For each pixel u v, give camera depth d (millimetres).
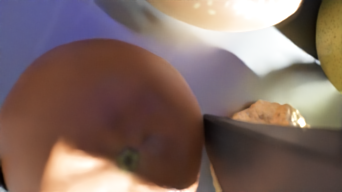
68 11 124
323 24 147
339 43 137
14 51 117
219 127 96
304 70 171
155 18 137
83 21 126
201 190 151
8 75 117
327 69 152
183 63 143
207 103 149
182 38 143
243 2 113
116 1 131
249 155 80
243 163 84
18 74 118
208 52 148
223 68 151
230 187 95
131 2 133
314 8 172
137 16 134
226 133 92
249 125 85
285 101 167
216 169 105
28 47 119
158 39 138
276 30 162
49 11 121
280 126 79
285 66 166
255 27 127
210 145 108
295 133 70
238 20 119
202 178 151
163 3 115
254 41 157
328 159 53
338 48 138
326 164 52
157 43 138
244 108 157
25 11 118
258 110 151
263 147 72
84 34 127
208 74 149
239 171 87
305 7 169
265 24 127
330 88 180
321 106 178
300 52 169
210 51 148
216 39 149
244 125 86
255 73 158
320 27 150
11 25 116
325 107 179
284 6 123
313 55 173
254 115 149
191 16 117
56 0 122
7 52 116
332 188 51
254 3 115
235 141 87
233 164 90
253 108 151
